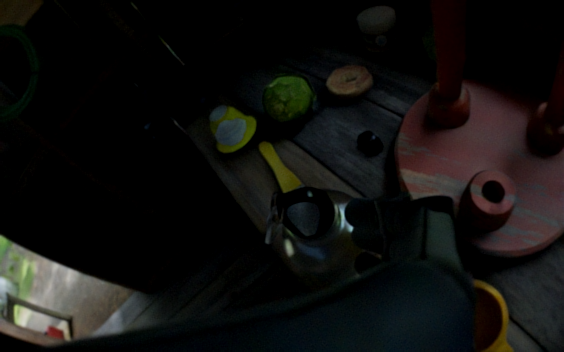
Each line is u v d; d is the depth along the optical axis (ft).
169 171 4.363
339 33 2.094
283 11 2.844
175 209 4.880
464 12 0.683
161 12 2.943
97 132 3.270
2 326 3.035
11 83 2.108
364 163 1.352
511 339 0.647
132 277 4.976
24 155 2.655
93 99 3.008
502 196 0.780
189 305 4.626
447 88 0.984
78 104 2.690
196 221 5.328
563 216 0.675
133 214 4.334
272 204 0.612
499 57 1.288
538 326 0.607
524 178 0.836
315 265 0.620
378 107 1.502
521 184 0.833
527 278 0.733
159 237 4.958
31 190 2.929
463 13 0.683
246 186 1.613
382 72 1.637
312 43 2.169
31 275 8.756
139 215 4.423
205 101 2.299
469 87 1.167
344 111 1.597
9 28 1.387
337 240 0.611
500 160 0.925
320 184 1.400
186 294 4.787
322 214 0.558
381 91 1.555
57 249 3.557
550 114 0.728
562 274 0.645
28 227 3.097
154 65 3.054
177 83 2.349
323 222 0.559
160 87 2.095
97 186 3.659
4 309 3.788
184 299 4.743
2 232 2.552
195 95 2.330
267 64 2.279
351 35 2.008
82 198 3.577
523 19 1.001
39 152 2.600
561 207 0.694
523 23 1.022
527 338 0.610
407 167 1.115
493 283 0.802
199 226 5.370
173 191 4.618
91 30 2.521
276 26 2.666
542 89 1.049
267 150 1.640
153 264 5.224
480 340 0.675
